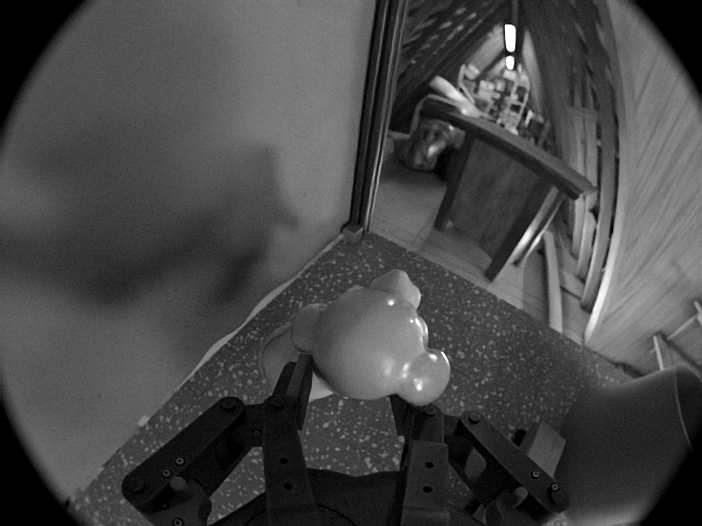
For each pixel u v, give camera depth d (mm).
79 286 102
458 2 1157
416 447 62
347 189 409
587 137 1087
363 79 283
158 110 109
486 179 1360
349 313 72
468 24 1682
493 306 387
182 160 148
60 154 61
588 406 216
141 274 159
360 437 235
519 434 225
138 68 78
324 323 75
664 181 469
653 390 119
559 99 1682
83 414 108
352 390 68
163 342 199
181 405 221
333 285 384
